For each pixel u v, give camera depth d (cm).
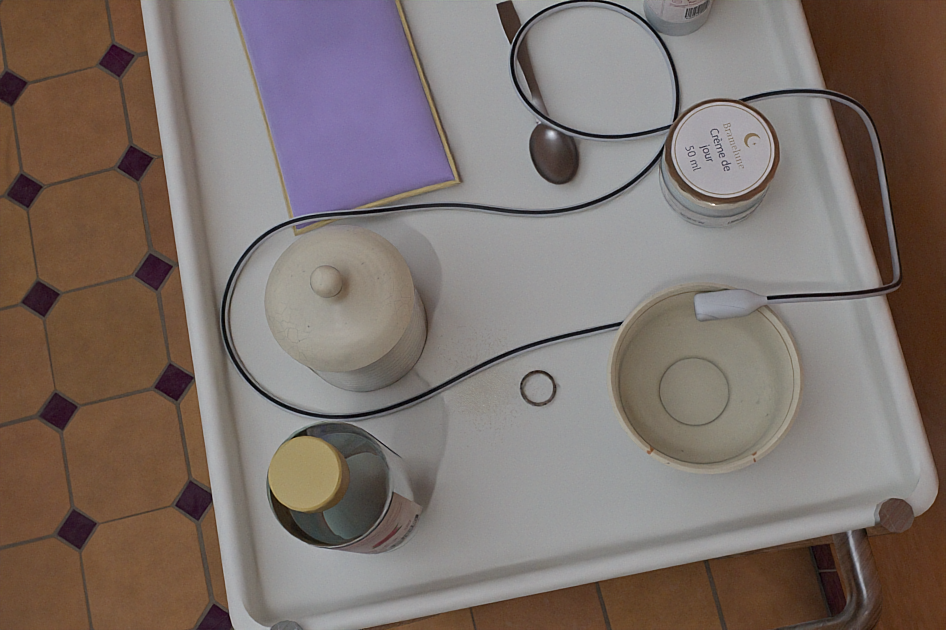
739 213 66.0
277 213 70.7
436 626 139.4
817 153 67.3
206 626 141.6
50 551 145.1
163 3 72.5
